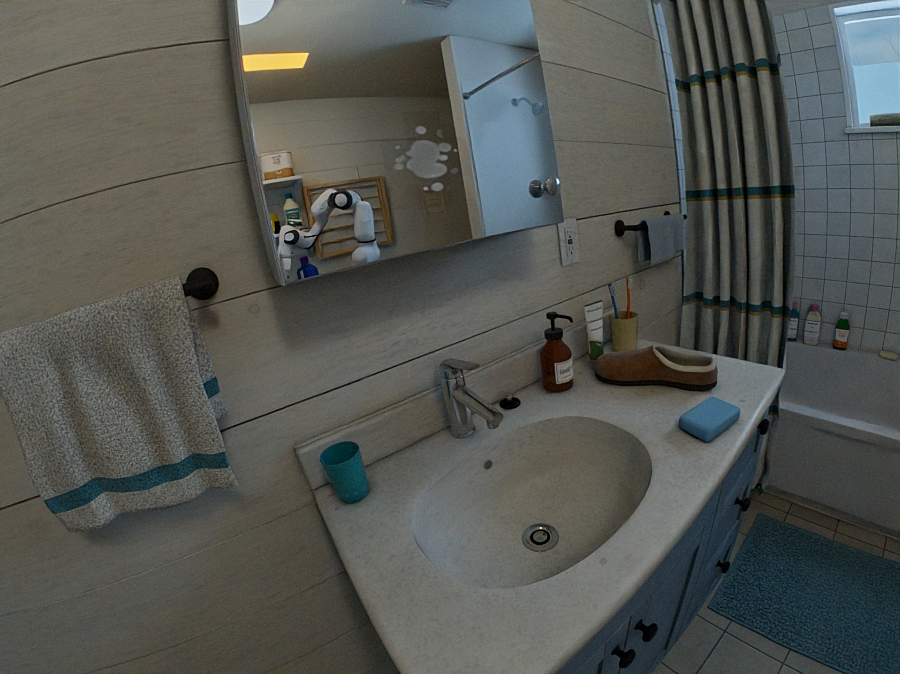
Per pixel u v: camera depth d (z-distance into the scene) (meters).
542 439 0.716
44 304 0.338
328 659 0.661
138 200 0.399
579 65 0.835
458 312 0.735
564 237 0.871
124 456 0.355
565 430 0.713
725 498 0.628
